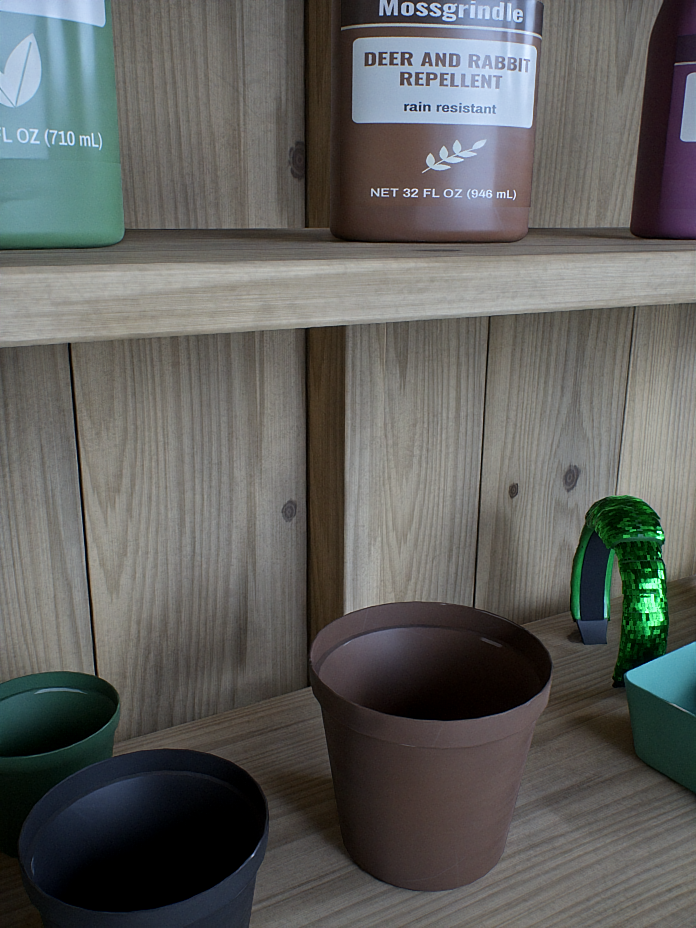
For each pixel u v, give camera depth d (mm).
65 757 521
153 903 496
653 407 1001
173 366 698
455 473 876
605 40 835
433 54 365
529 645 568
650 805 606
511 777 514
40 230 296
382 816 511
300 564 808
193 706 788
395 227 385
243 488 758
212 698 796
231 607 782
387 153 376
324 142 685
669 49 454
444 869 519
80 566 701
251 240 404
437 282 284
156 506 721
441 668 612
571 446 950
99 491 693
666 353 989
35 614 692
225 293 248
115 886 484
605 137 865
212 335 708
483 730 475
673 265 338
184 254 283
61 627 705
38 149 289
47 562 686
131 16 617
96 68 297
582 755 661
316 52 677
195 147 663
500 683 588
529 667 561
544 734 686
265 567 790
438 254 300
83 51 292
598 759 656
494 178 386
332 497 754
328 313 266
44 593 691
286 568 801
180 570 747
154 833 490
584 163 859
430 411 840
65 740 609
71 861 460
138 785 484
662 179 468
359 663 598
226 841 478
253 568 783
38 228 295
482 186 385
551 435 930
